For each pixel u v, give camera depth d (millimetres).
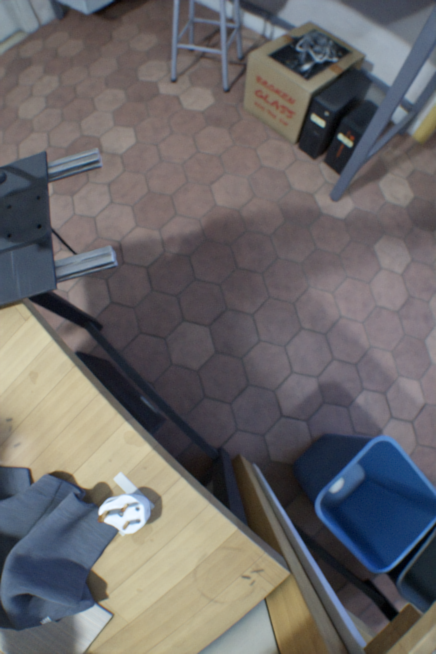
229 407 1134
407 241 1240
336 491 1076
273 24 1358
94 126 1340
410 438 1109
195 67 1402
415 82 1121
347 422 1123
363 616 991
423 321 1184
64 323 1185
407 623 201
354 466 1091
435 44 544
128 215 1257
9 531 310
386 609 824
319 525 1061
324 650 201
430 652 147
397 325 1181
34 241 351
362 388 1145
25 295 347
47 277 350
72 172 394
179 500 336
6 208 355
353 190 1278
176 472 341
